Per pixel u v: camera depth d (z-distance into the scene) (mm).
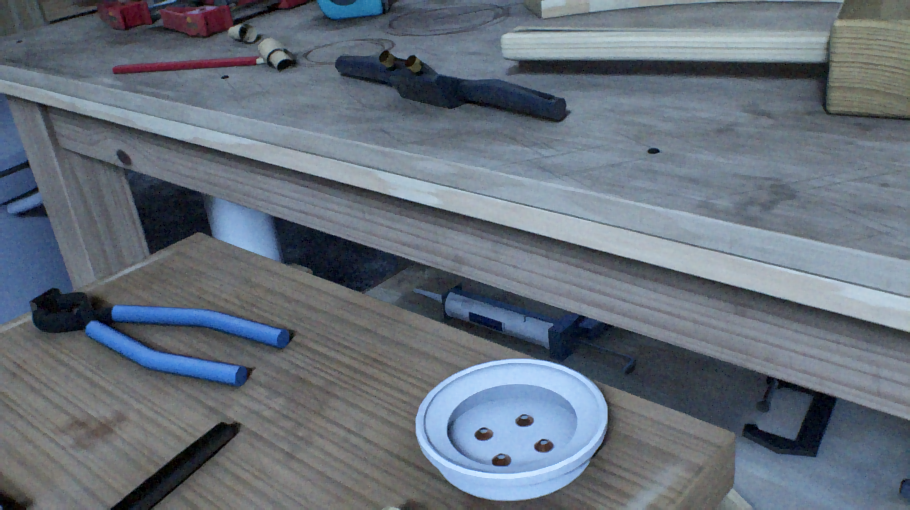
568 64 750
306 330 607
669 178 516
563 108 616
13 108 1158
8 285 1406
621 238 511
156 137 950
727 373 1322
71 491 483
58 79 931
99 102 890
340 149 653
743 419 1225
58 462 508
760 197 479
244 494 465
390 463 473
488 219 579
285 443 499
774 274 453
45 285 1456
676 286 564
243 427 517
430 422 470
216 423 523
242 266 707
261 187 849
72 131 1090
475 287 1642
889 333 480
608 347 1419
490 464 457
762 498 1090
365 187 654
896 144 521
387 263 2363
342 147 651
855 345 496
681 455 452
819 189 480
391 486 457
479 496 441
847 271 425
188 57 940
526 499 436
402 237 734
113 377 582
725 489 470
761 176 503
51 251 1455
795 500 1080
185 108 779
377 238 757
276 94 772
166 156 953
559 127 614
